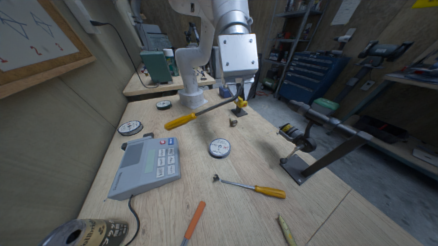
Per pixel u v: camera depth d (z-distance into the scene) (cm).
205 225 22.6
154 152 30.9
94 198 25.6
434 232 75.1
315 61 148.8
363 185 98.3
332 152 22.2
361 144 17.9
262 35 261.7
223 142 37.8
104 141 37.0
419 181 103.0
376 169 111.3
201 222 22.9
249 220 23.5
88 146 31.0
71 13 41.9
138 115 52.1
